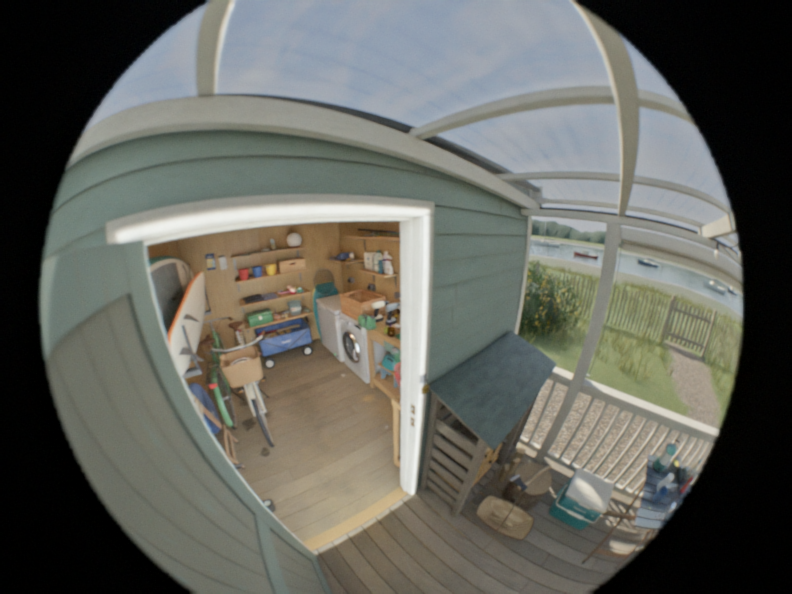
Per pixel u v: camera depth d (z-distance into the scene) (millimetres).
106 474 78
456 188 937
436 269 973
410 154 668
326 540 1051
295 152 509
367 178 668
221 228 481
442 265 994
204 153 370
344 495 1432
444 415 1316
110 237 259
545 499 1191
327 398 2578
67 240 156
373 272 2897
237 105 339
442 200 890
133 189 282
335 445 1925
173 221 361
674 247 632
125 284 254
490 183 988
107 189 228
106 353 181
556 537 845
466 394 1104
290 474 1566
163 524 134
